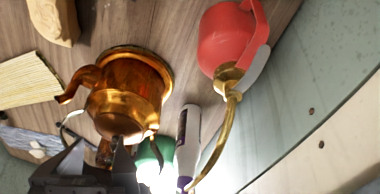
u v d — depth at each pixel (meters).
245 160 0.355
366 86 0.171
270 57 0.356
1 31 0.320
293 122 0.263
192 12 0.307
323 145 0.206
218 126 0.493
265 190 0.281
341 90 0.200
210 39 0.254
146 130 0.341
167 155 0.490
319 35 0.248
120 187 0.171
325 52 0.233
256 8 0.236
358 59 0.185
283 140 0.274
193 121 0.414
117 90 0.305
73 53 0.360
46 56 0.364
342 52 0.207
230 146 0.426
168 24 0.322
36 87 0.412
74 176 0.168
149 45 0.349
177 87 0.413
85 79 0.327
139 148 0.509
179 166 0.376
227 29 0.248
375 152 0.149
